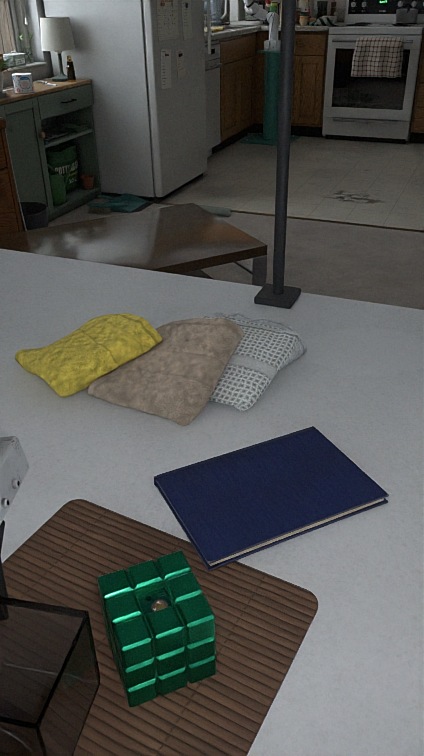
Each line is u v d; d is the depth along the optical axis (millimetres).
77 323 960
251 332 808
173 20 3873
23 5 3862
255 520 581
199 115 4462
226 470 646
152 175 4134
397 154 5270
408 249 3408
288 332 807
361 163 5033
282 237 958
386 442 699
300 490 615
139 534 585
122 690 455
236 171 4891
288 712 442
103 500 628
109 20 3742
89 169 4258
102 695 453
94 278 1107
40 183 3705
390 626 500
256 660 474
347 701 448
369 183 4532
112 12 3712
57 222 3910
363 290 2968
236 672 466
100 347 779
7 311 1000
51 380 763
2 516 343
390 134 5559
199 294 1041
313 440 685
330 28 5331
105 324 832
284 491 615
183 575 459
